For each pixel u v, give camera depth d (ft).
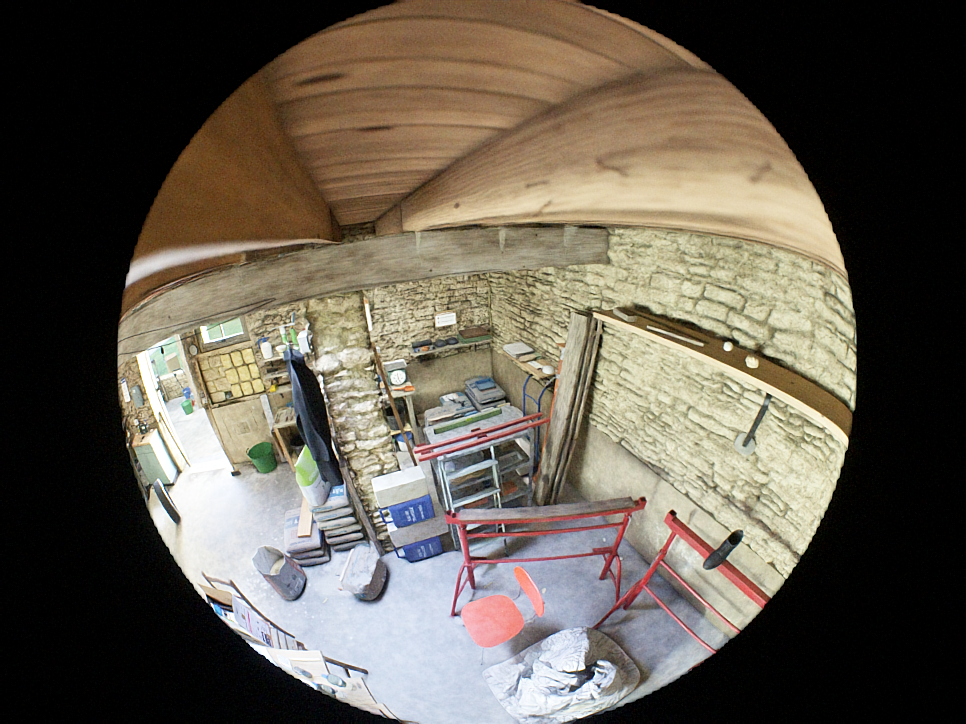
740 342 4.519
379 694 3.901
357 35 0.492
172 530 6.558
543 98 1.228
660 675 3.653
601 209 1.306
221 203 0.494
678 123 0.764
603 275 7.548
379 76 0.860
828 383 2.784
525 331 12.020
